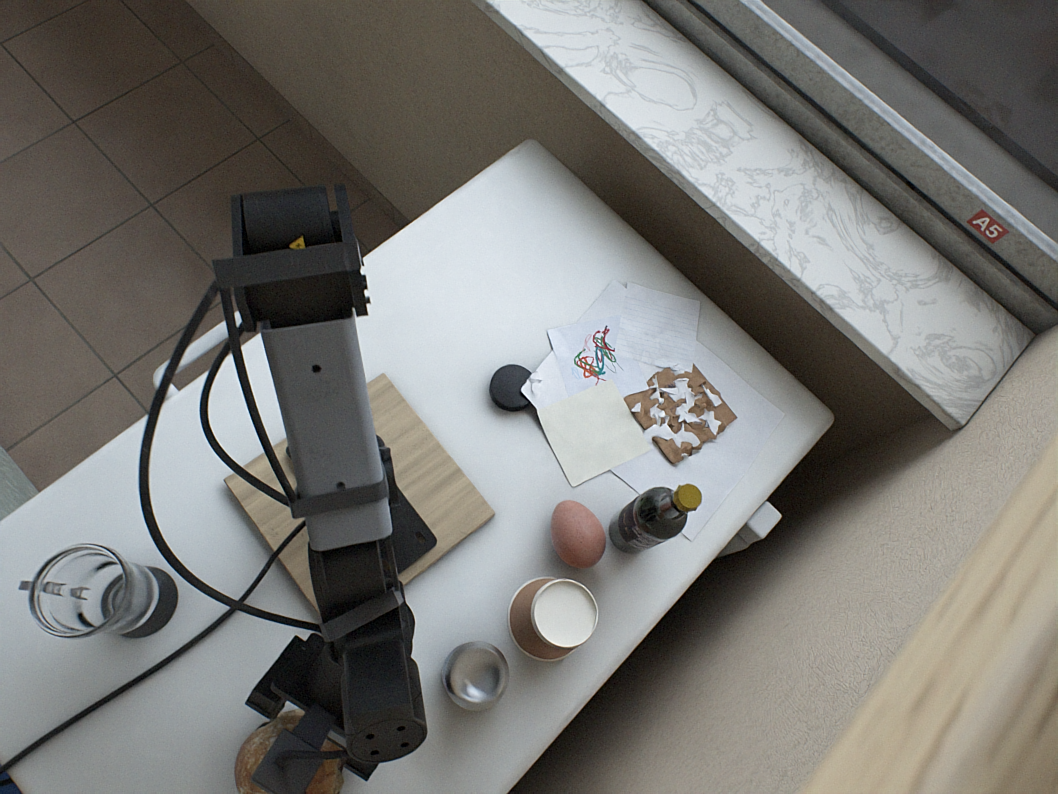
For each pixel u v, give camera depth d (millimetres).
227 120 1943
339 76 1577
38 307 1700
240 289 432
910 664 76
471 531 795
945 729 64
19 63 1920
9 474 1385
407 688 517
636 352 909
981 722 62
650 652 1112
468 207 952
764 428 899
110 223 1797
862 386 1006
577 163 1152
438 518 795
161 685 716
